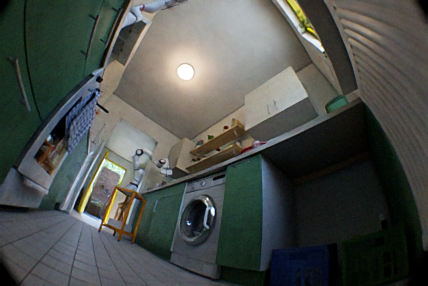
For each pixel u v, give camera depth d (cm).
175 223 132.4
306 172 117.4
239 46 194.3
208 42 196.1
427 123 9.7
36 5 10.5
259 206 81.2
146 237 157.4
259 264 59.8
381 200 60.4
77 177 151.9
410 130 16.2
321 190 103.8
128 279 40.1
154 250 140.8
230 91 255.3
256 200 85.2
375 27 14.3
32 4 9.3
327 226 83.9
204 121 319.0
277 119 155.6
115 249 88.5
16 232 17.6
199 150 273.5
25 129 28.2
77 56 40.3
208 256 86.7
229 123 277.4
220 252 79.8
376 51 18.7
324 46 53.1
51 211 91.6
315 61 161.4
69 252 35.8
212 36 188.5
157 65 232.9
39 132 37.9
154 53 216.3
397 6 6.1
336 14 25.6
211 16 166.7
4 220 16.0
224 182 119.1
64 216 112.6
